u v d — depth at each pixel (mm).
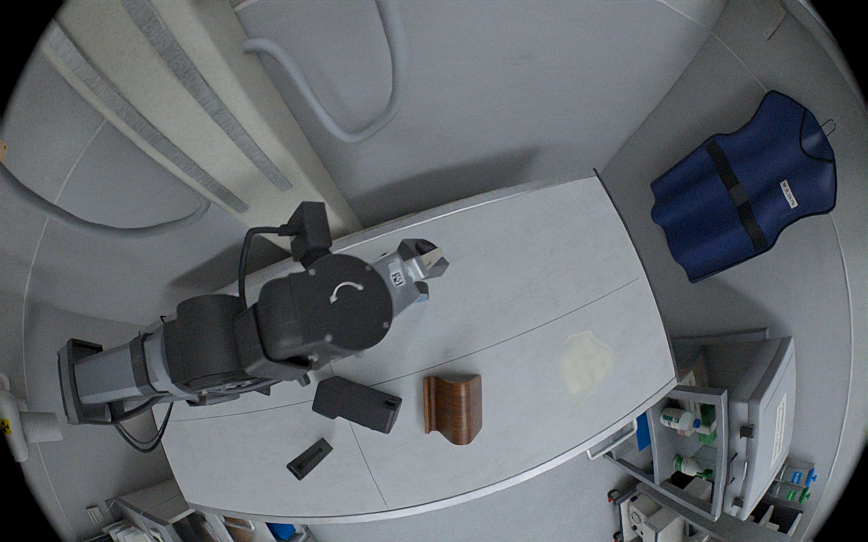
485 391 465
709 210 568
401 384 470
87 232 153
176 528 399
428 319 501
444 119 587
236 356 126
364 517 390
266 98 280
